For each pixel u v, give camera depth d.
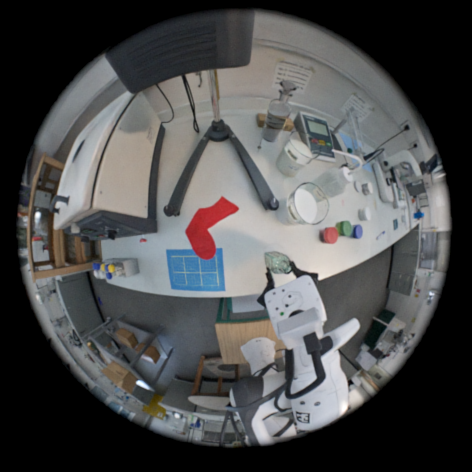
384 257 1.225
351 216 0.350
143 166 0.253
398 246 0.987
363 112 0.191
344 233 0.301
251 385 0.088
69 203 0.086
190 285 0.334
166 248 0.343
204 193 0.351
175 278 0.335
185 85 0.131
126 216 0.200
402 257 0.827
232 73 0.208
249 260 0.342
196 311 1.196
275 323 0.161
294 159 0.263
